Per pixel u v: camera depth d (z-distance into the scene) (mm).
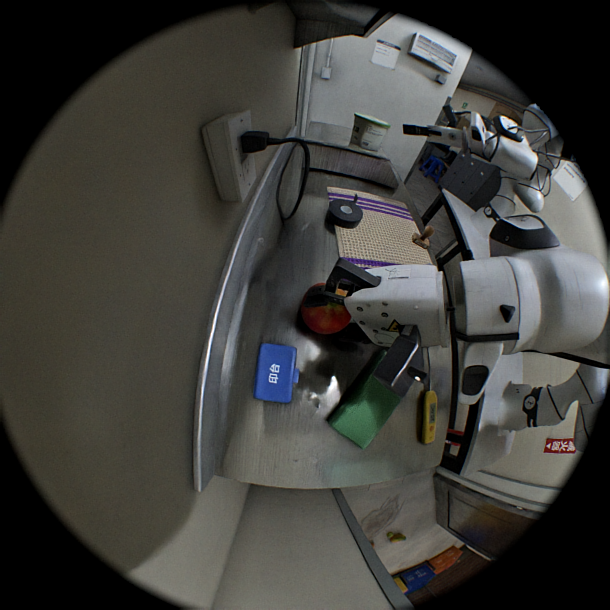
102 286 67
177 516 93
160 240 118
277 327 294
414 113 695
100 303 67
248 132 136
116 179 50
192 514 126
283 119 373
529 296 50
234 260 266
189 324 194
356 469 224
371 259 349
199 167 134
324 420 252
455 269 1146
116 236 70
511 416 195
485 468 405
